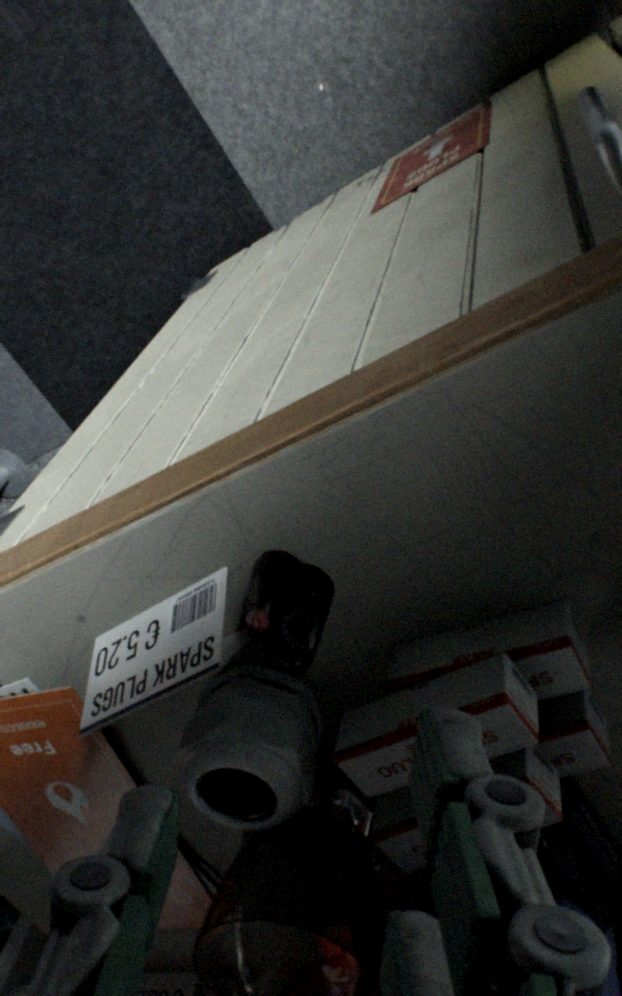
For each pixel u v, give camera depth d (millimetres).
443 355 342
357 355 533
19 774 515
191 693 461
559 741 395
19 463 1561
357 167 1196
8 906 2342
